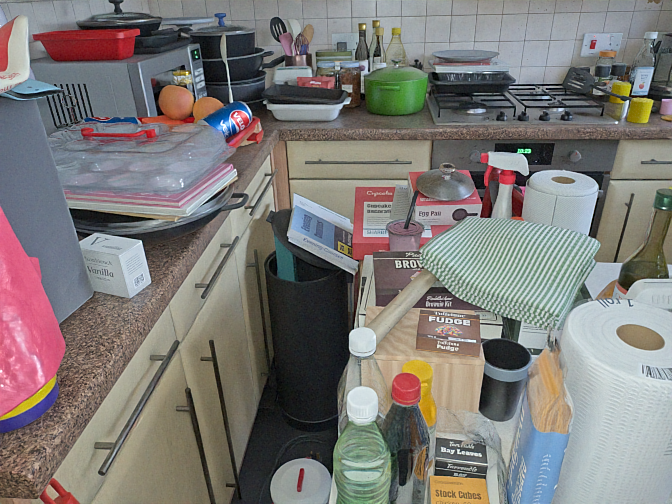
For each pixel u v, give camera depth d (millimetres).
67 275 715
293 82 1910
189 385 1003
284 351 1553
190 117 1270
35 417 550
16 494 509
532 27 1994
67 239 710
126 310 738
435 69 1858
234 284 1287
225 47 1643
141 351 787
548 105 1682
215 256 1135
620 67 1887
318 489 1220
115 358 654
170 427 901
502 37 2019
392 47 2069
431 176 1298
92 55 1287
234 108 1119
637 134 1575
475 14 1988
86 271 754
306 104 1700
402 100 1751
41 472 511
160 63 1368
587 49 2004
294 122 1736
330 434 1670
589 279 1101
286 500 1198
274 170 1630
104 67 1264
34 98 595
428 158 1697
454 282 804
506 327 872
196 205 851
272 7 2033
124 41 1281
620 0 1926
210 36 1706
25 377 533
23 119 621
